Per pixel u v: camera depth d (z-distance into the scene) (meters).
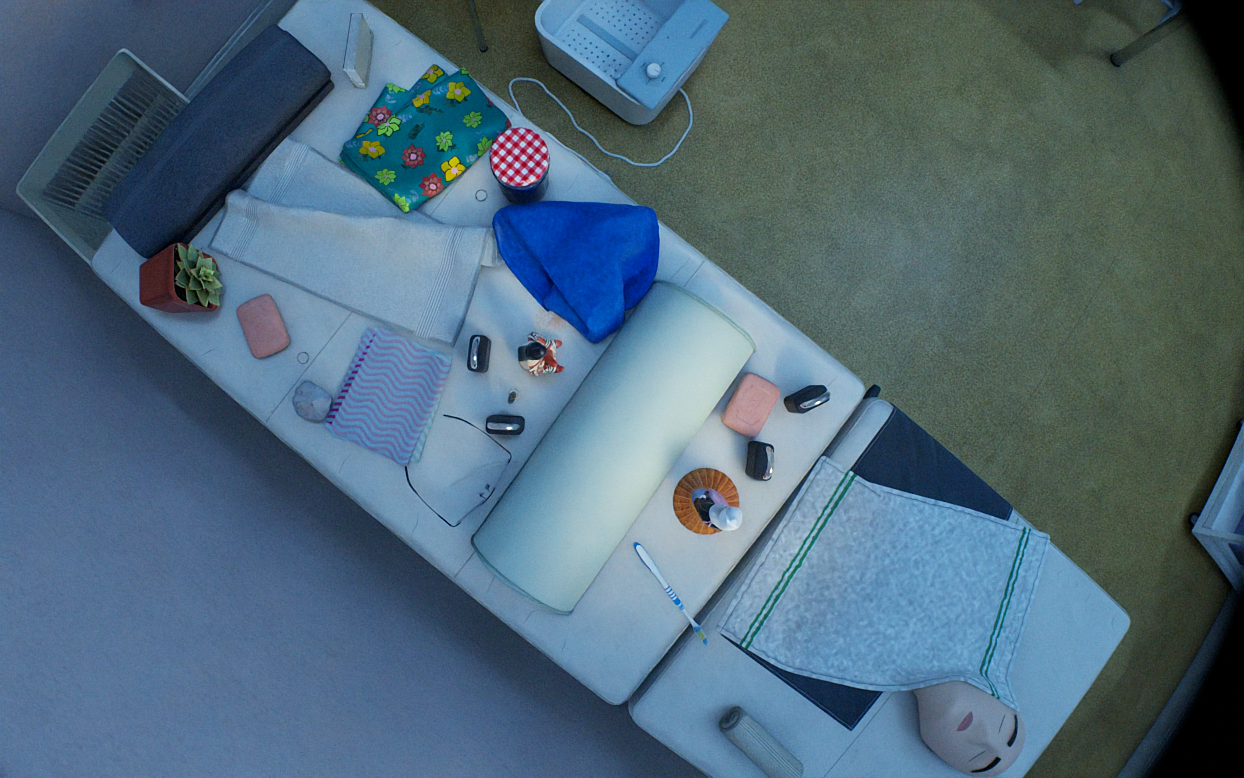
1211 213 1.630
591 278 0.934
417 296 0.977
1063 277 1.622
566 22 1.626
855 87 1.648
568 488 0.888
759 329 0.977
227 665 0.670
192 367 1.372
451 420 0.973
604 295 0.933
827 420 0.970
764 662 0.953
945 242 1.628
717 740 0.948
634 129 1.645
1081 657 0.949
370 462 0.970
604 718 1.268
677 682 0.953
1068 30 1.657
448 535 0.965
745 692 0.951
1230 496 1.477
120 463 0.853
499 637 1.277
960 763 0.873
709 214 1.633
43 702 0.457
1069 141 1.641
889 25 1.657
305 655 0.789
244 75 0.927
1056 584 0.956
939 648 0.948
